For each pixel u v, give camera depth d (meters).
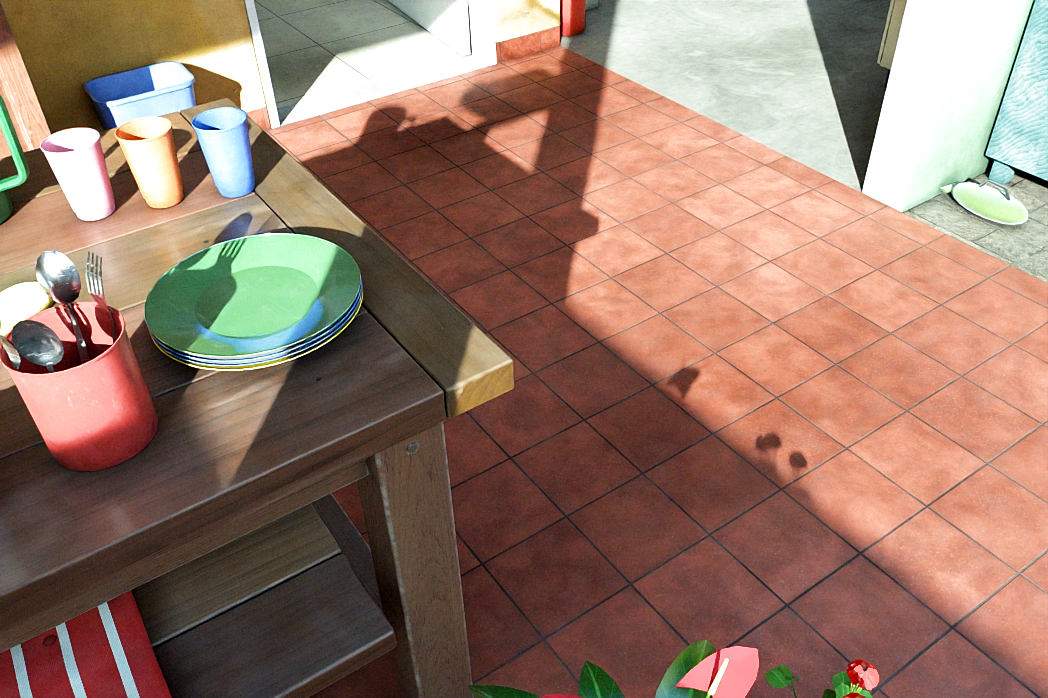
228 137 1.252
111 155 1.436
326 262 1.122
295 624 1.116
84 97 2.832
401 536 1.112
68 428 0.860
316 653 1.084
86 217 1.273
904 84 2.518
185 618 1.127
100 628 1.076
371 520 1.153
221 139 1.250
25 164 1.248
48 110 2.792
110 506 0.863
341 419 0.948
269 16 4.168
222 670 1.070
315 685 1.070
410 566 1.153
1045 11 2.471
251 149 1.439
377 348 1.038
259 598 1.147
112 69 2.838
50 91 2.768
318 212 1.280
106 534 0.836
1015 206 2.582
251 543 1.216
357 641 1.095
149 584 1.169
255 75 3.110
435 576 1.196
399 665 1.367
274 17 4.155
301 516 1.251
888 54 3.285
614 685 1.172
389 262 1.176
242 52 3.043
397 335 1.056
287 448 0.917
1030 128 2.628
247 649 1.091
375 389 0.983
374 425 0.945
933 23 2.379
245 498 0.894
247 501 0.897
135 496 0.872
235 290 1.094
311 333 1.002
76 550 0.823
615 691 1.168
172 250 1.213
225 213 1.285
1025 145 2.659
